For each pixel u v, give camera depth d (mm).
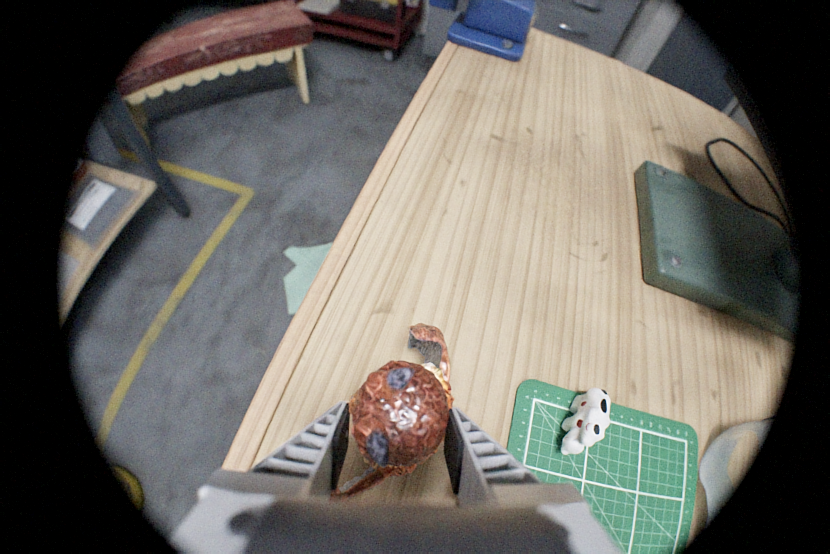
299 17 1370
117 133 1440
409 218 319
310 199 1410
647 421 255
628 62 1461
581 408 230
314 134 1600
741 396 282
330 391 235
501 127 408
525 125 419
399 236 307
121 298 1080
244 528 51
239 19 1317
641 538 211
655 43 1337
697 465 242
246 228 1297
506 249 319
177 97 1611
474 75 459
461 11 500
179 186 1343
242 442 210
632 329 299
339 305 267
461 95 429
